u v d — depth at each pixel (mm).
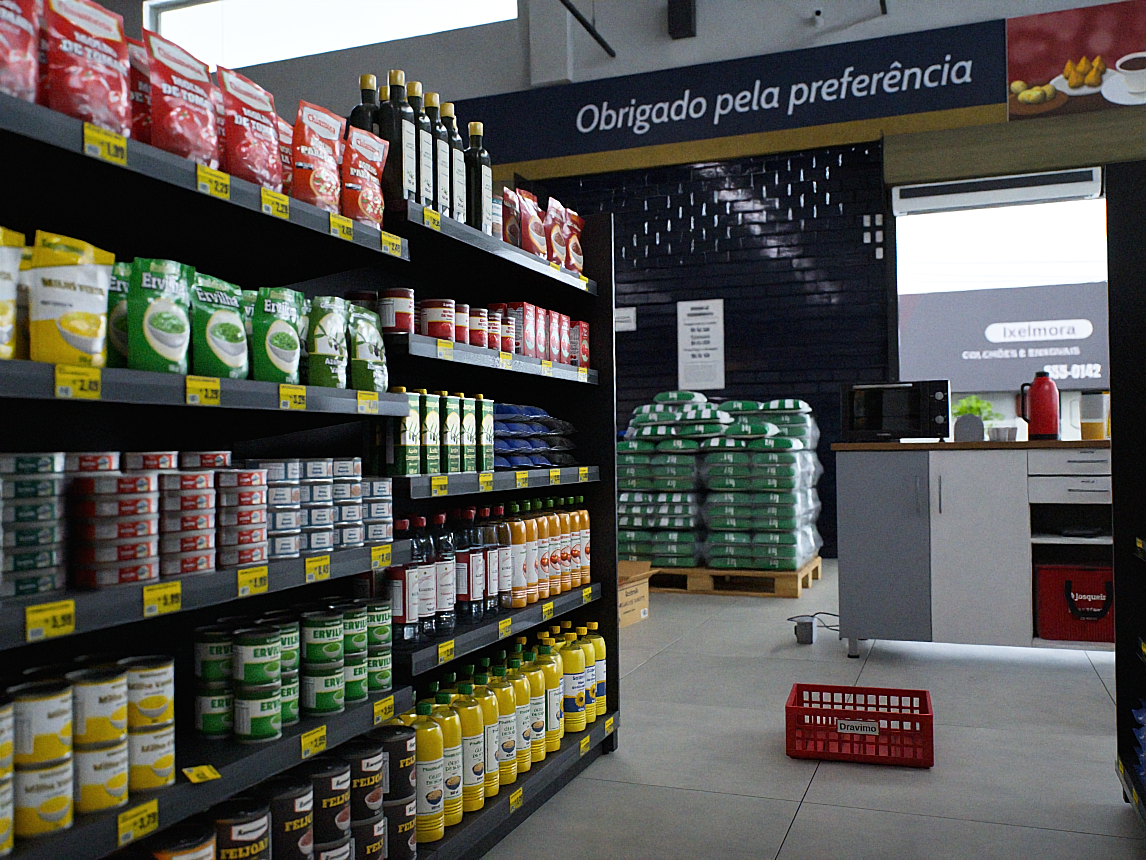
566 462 2836
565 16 8778
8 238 1195
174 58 1483
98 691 1291
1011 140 7243
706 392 8419
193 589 1416
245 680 1589
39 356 1233
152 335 1385
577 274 2852
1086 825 2378
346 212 1866
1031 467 3989
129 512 1331
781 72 8181
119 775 1309
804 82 8115
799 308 8155
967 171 7424
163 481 1408
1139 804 2184
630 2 8695
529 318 2572
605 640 2983
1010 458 4017
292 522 1658
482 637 2255
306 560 1655
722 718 3356
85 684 1287
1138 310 2499
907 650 4427
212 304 1525
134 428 1854
